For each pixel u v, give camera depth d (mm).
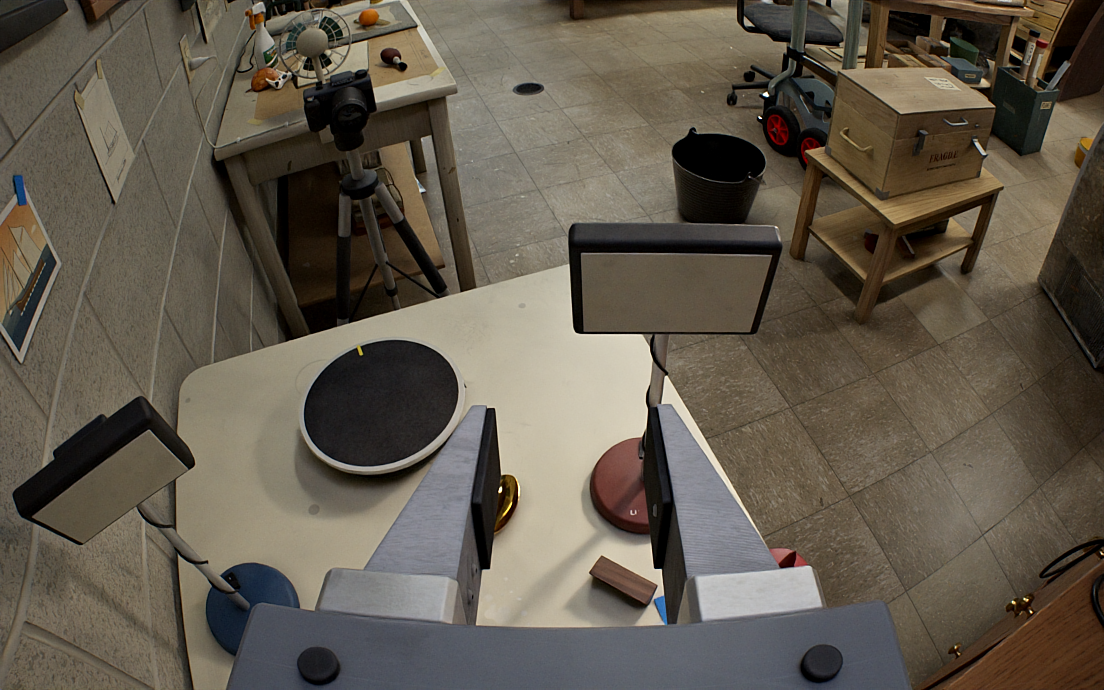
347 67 1521
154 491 404
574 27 3702
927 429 1571
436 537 118
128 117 804
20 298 434
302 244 1940
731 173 2305
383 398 749
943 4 2242
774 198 2332
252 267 1585
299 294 1774
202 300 1092
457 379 764
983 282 1964
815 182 1864
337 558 651
